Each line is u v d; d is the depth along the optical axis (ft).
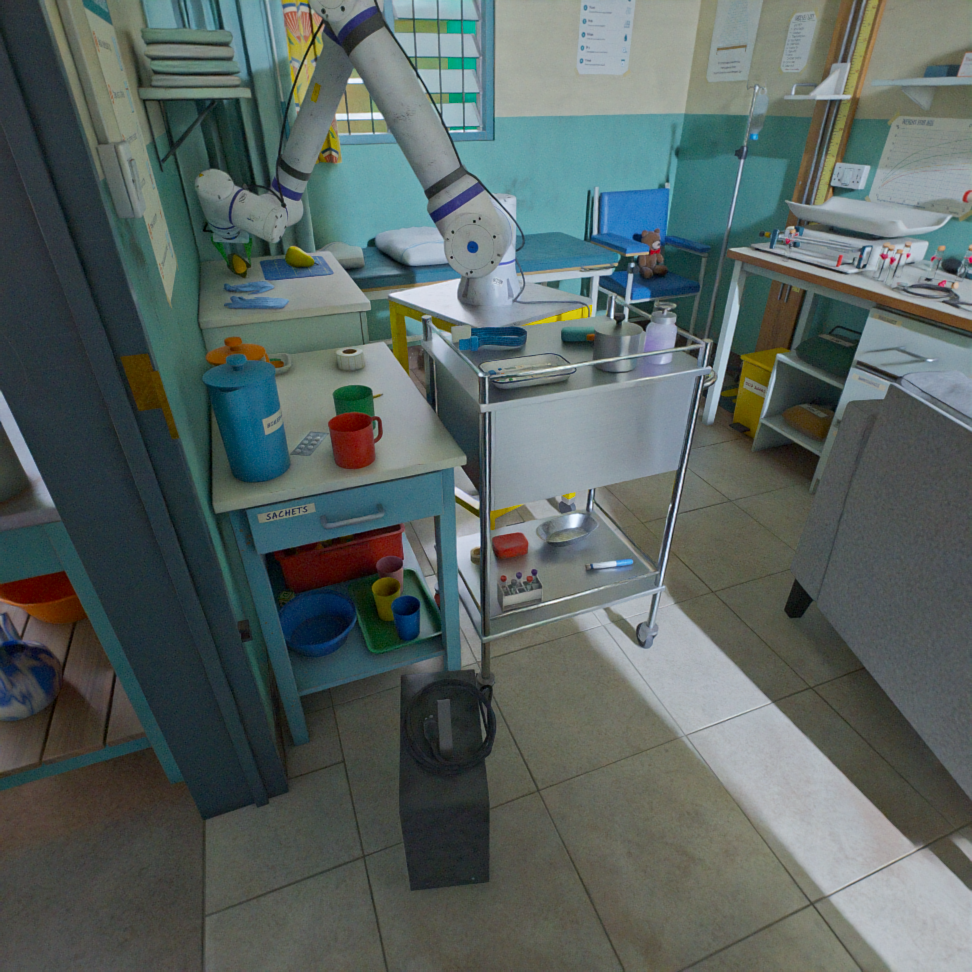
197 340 4.949
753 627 5.976
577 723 5.077
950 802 4.489
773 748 4.869
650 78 10.554
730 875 4.081
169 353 3.298
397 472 3.852
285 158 5.554
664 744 4.906
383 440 4.156
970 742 3.967
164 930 3.835
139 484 2.957
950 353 5.945
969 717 3.964
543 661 5.636
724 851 4.210
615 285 11.029
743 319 10.727
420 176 5.015
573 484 4.336
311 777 4.691
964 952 3.705
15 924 3.869
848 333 8.875
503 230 5.178
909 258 7.331
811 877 4.067
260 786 4.381
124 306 2.587
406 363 6.702
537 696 5.308
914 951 3.712
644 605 6.245
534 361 4.183
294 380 5.050
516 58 9.668
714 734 4.980
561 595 5.187
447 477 4.089
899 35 7.438
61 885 4.059
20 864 4.172
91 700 4.514
